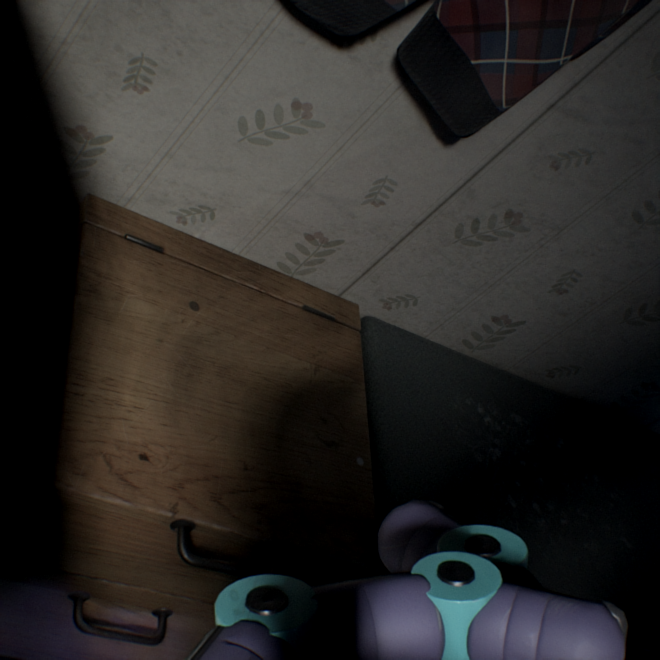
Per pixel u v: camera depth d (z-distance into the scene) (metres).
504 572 0.171
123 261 0.980
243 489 0.927
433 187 1.044
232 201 1.042
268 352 1.036
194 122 0.957
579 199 1.070
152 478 0.873
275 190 1.034
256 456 0.956
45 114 0.939
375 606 0.149
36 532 0.901
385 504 1.024
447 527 0.187
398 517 0.192
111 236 0.987
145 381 0.922
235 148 0.986
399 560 0.189
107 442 0.865
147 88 0.922
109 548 0.935
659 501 1.322
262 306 1.065
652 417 1.428
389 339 1.157
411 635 0.149
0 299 1.143
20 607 1.028
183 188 1.024
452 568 0.157
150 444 0.890
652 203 1.082
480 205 1.069
